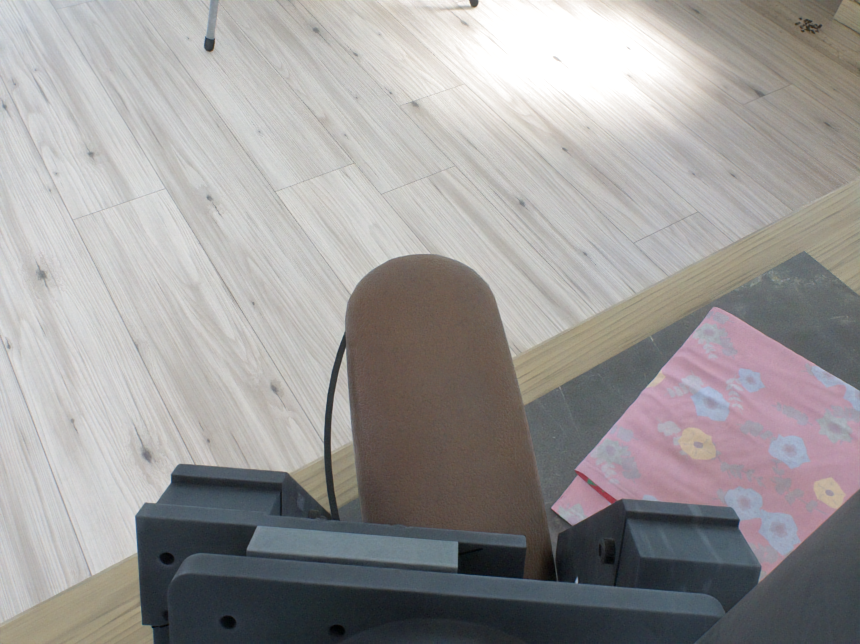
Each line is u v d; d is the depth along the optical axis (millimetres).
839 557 52
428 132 1756
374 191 1622
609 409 397
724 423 391
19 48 1850
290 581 135
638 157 1751
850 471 379
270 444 1236
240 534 151
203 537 152
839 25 2172
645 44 2047
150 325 1367
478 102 1839
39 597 1066
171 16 1979
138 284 1423
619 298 1481
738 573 155
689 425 389
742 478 372
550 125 1802
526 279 1495
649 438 383
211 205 1563
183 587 136
